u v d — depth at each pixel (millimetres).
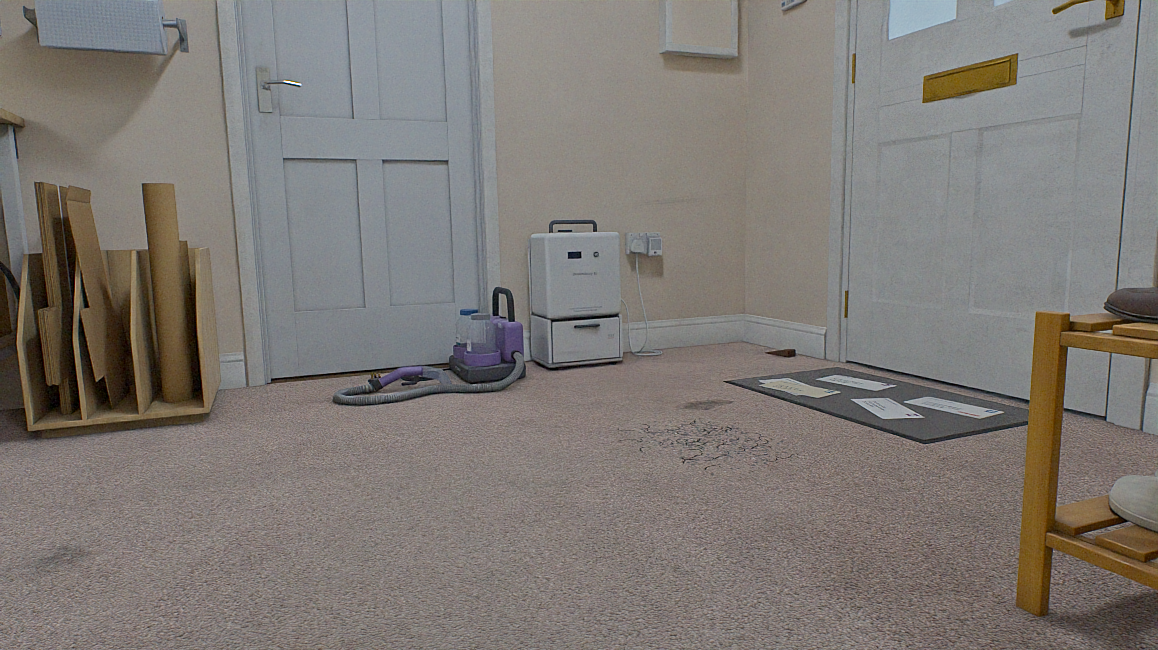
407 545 1207
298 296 2608
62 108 2220
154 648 921
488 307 2795
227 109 2375
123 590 1074
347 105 2592
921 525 1242
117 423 1965
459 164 2754
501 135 2742
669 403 2136
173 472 1607
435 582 1078
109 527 1309
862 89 2522
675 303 3116
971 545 1162
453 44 2692
